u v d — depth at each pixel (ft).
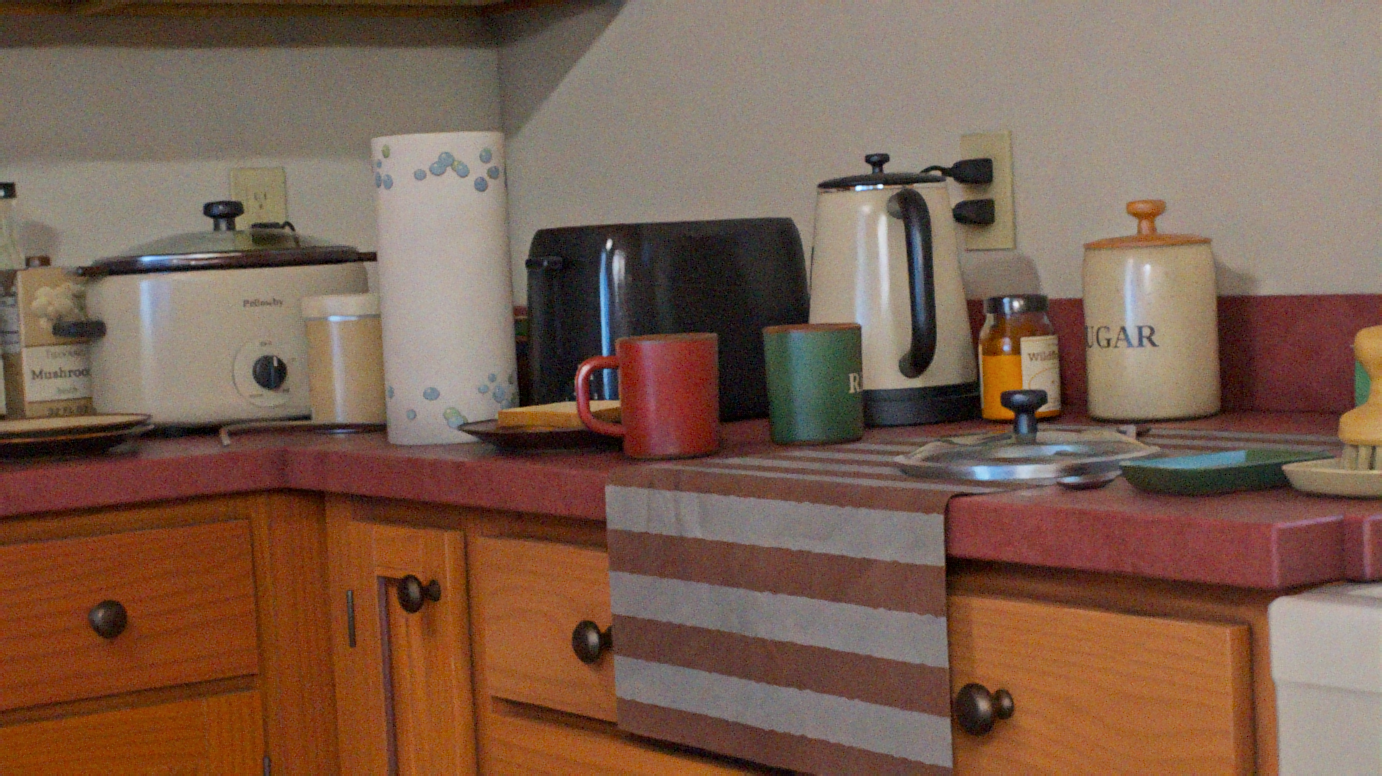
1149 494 5.541
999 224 8.582
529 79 10.872
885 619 5.828
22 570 7.824
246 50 10.420
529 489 7.047
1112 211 8.191
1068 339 8.292
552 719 7.292
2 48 9.864
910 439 7.234
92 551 7.946
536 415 7.467
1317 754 4.816
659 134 10.145
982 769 5.739
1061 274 8.397
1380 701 4.686
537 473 7.008
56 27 9.980
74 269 8.893
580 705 7.048
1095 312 7.521
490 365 8.015
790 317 8.463
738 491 6.259
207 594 8.159
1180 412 7.437
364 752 8.070
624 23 10.282
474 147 7.968
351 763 8.286
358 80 10.699
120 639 8.001
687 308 8.188
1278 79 7.606
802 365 7.230
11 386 9.324
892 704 5.832
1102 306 7.493
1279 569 4.921
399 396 8.030
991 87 8.599
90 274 8.877
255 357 8.871
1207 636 5.166
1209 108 7.831
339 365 8.668
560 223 10.762
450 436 7.976
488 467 7.212
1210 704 5.173
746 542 6.235
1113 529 5.259
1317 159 7.511
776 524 6.134
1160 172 8.013
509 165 11.049
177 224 10.269
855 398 7.285
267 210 10.456
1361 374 6.092
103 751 7.978
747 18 9.637
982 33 8.615
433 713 7.702
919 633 5.738
